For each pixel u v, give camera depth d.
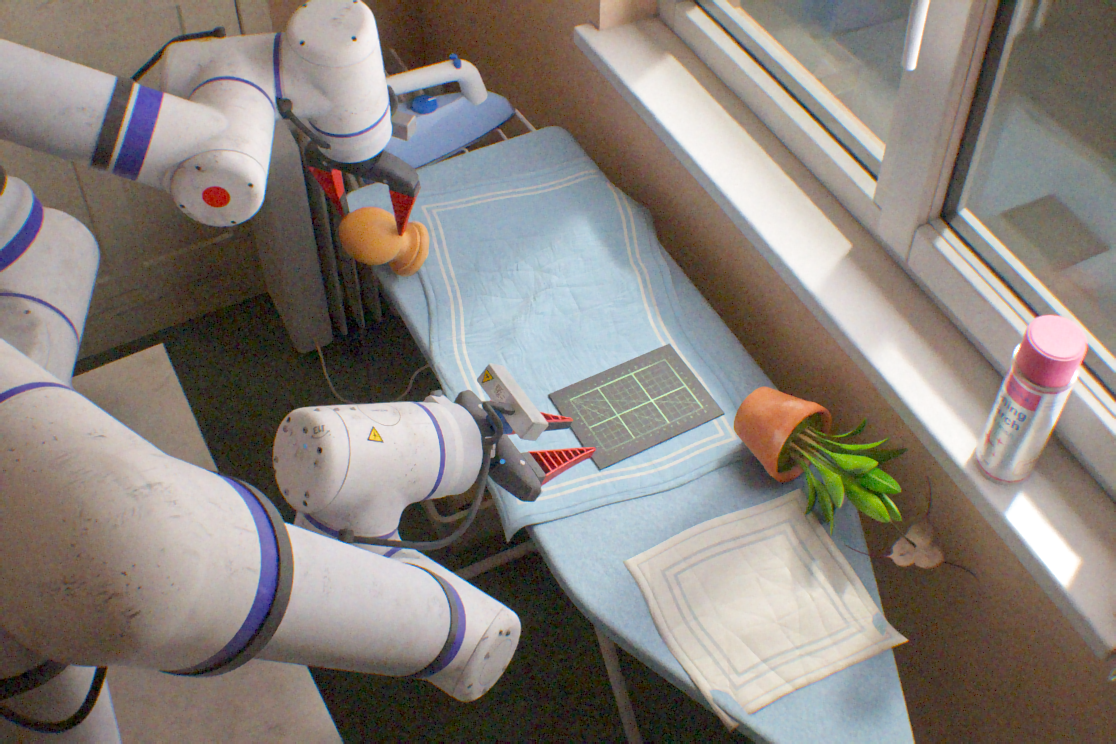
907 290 1.525
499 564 2.452
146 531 0.661
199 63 1.396
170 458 0.719
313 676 2.313
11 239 1.539
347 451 1.172
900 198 1.460
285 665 1.534
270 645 0.845
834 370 1.596
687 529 1.498
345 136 1.472
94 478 0.659
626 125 1.905
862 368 1.473
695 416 1.602
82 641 0.657
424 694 2.291
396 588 1.005
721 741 2.228
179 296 2.823
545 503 1.521
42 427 0.681
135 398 1.806
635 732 2.028
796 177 1.658
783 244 1.576
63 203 2.514
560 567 1.468
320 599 0.873
